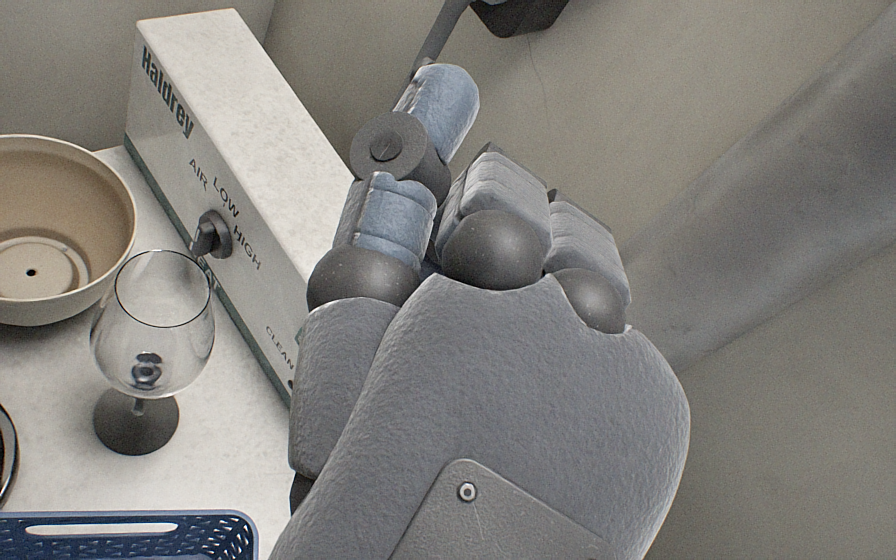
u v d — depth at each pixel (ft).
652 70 1.764
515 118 2.140
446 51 2.251
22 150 1.998
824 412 1.750
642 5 1.724
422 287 0.417
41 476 1.881
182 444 2.066
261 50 2.205
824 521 1.856
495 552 0.362
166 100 2.097
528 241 0.408
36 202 2.131
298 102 2.158
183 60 2.058
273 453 2.160
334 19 2.604
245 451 2.129
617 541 0.389
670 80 1.739
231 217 2.052
